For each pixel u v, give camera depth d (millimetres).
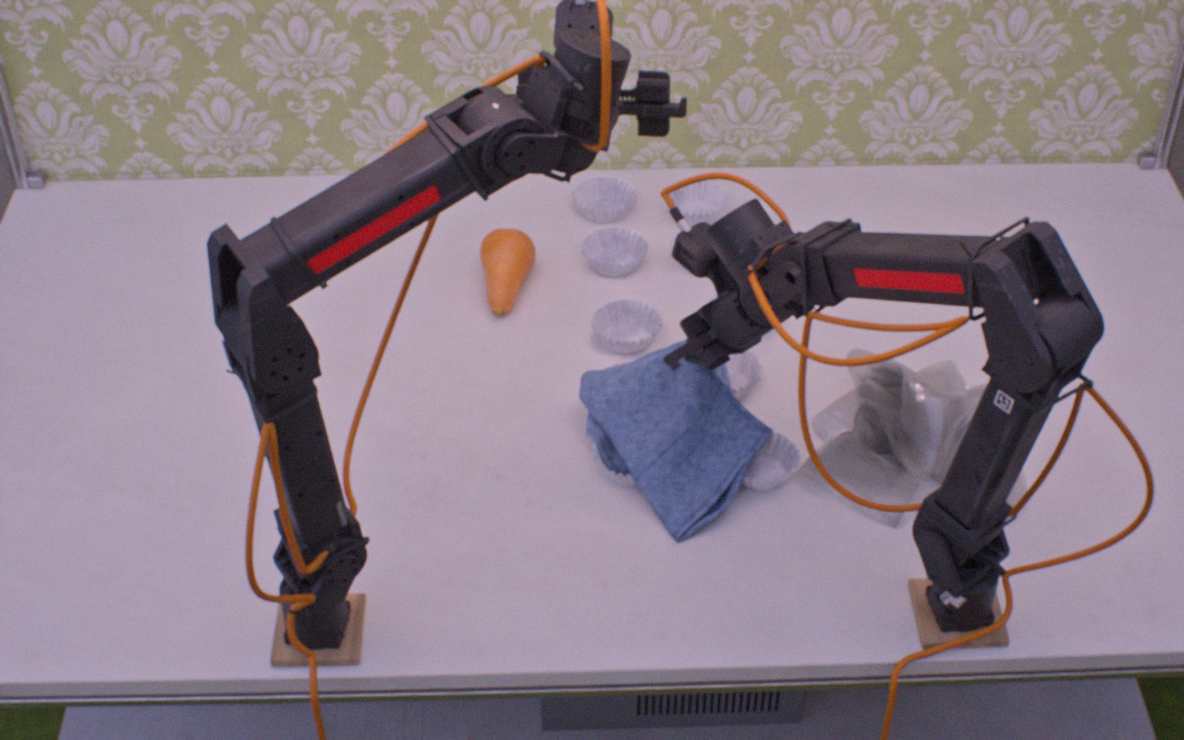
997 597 1595
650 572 1635
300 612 1509
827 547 1661
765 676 1556
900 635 1573
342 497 1449
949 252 1342
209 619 1587
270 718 2272
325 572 1472
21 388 1845
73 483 1729
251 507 1341
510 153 1305
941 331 1342
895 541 1667
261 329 1263
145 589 1616
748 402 1828
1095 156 2190
